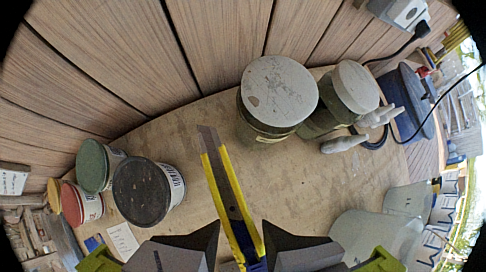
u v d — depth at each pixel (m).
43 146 0.109
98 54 0.095
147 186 0.166
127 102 0.222
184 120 0.285
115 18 0.071
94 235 0.216
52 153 0.149
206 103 0.293
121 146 0.269
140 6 0.077
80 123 0.167
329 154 0.284
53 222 0.153
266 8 0.141
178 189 0.217
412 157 1.218
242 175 0.271
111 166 0.191
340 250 0.052
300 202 0.265
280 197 0.266
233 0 0.118
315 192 0.269
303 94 0.117
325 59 0.327
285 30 0.194
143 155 0.268
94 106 0.163
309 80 0.120
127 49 0.119
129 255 0.219
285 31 0.197
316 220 0.258
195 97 0.312
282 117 0.114
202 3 0.109
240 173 0.271
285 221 0.257
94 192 0.154
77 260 0.143
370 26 0.184
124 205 0.158
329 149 0.246
